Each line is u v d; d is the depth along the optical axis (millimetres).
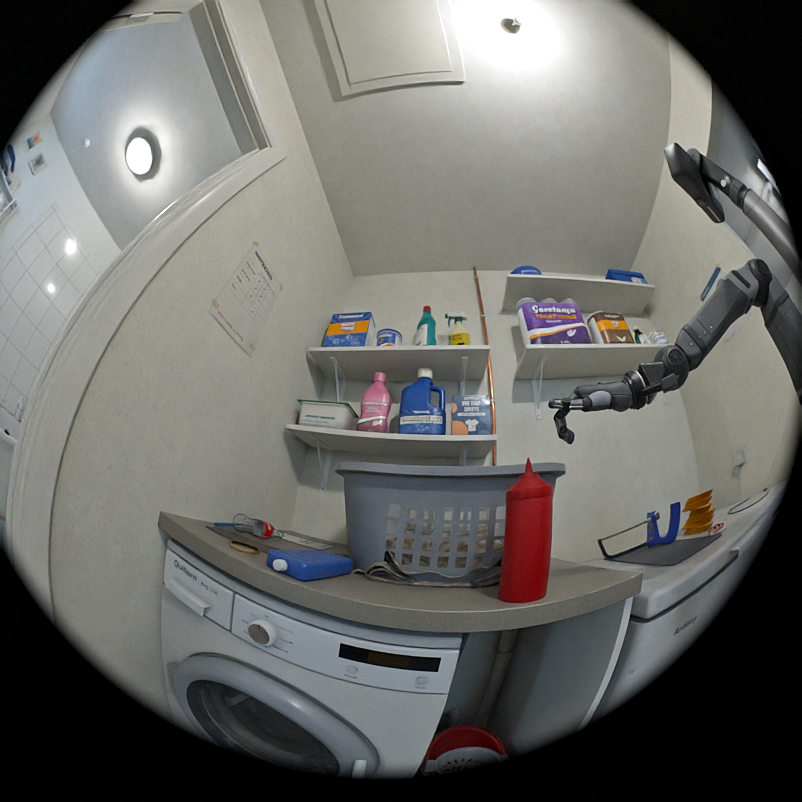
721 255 362
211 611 243
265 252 797
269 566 321
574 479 740
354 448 954
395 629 239
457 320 1113
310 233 1093
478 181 1043
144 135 745
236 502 611
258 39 423
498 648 413
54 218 684
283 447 889
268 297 828
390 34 494
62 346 201
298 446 991
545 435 876
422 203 1198
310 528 847
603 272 1253
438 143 924
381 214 1283
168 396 448
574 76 450
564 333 917
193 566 308
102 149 686
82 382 234
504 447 896
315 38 512
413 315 1372
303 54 578
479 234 1287
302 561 317
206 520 485
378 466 480
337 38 515
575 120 631
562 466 407
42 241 628
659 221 757
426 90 718
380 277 1610
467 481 441
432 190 1130
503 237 1268
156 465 385
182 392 489
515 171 950
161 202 1182
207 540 330
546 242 1221
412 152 980
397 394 1128
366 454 998
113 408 306
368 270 1611
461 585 330
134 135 716
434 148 947
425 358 999
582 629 188
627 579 155
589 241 1124
